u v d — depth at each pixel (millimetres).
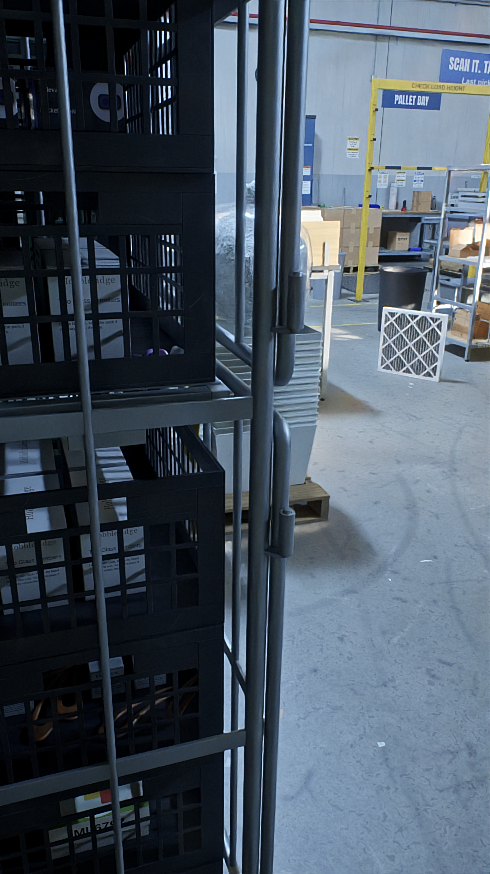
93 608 888
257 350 701
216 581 843
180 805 961
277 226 659
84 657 818
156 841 1046
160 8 799
